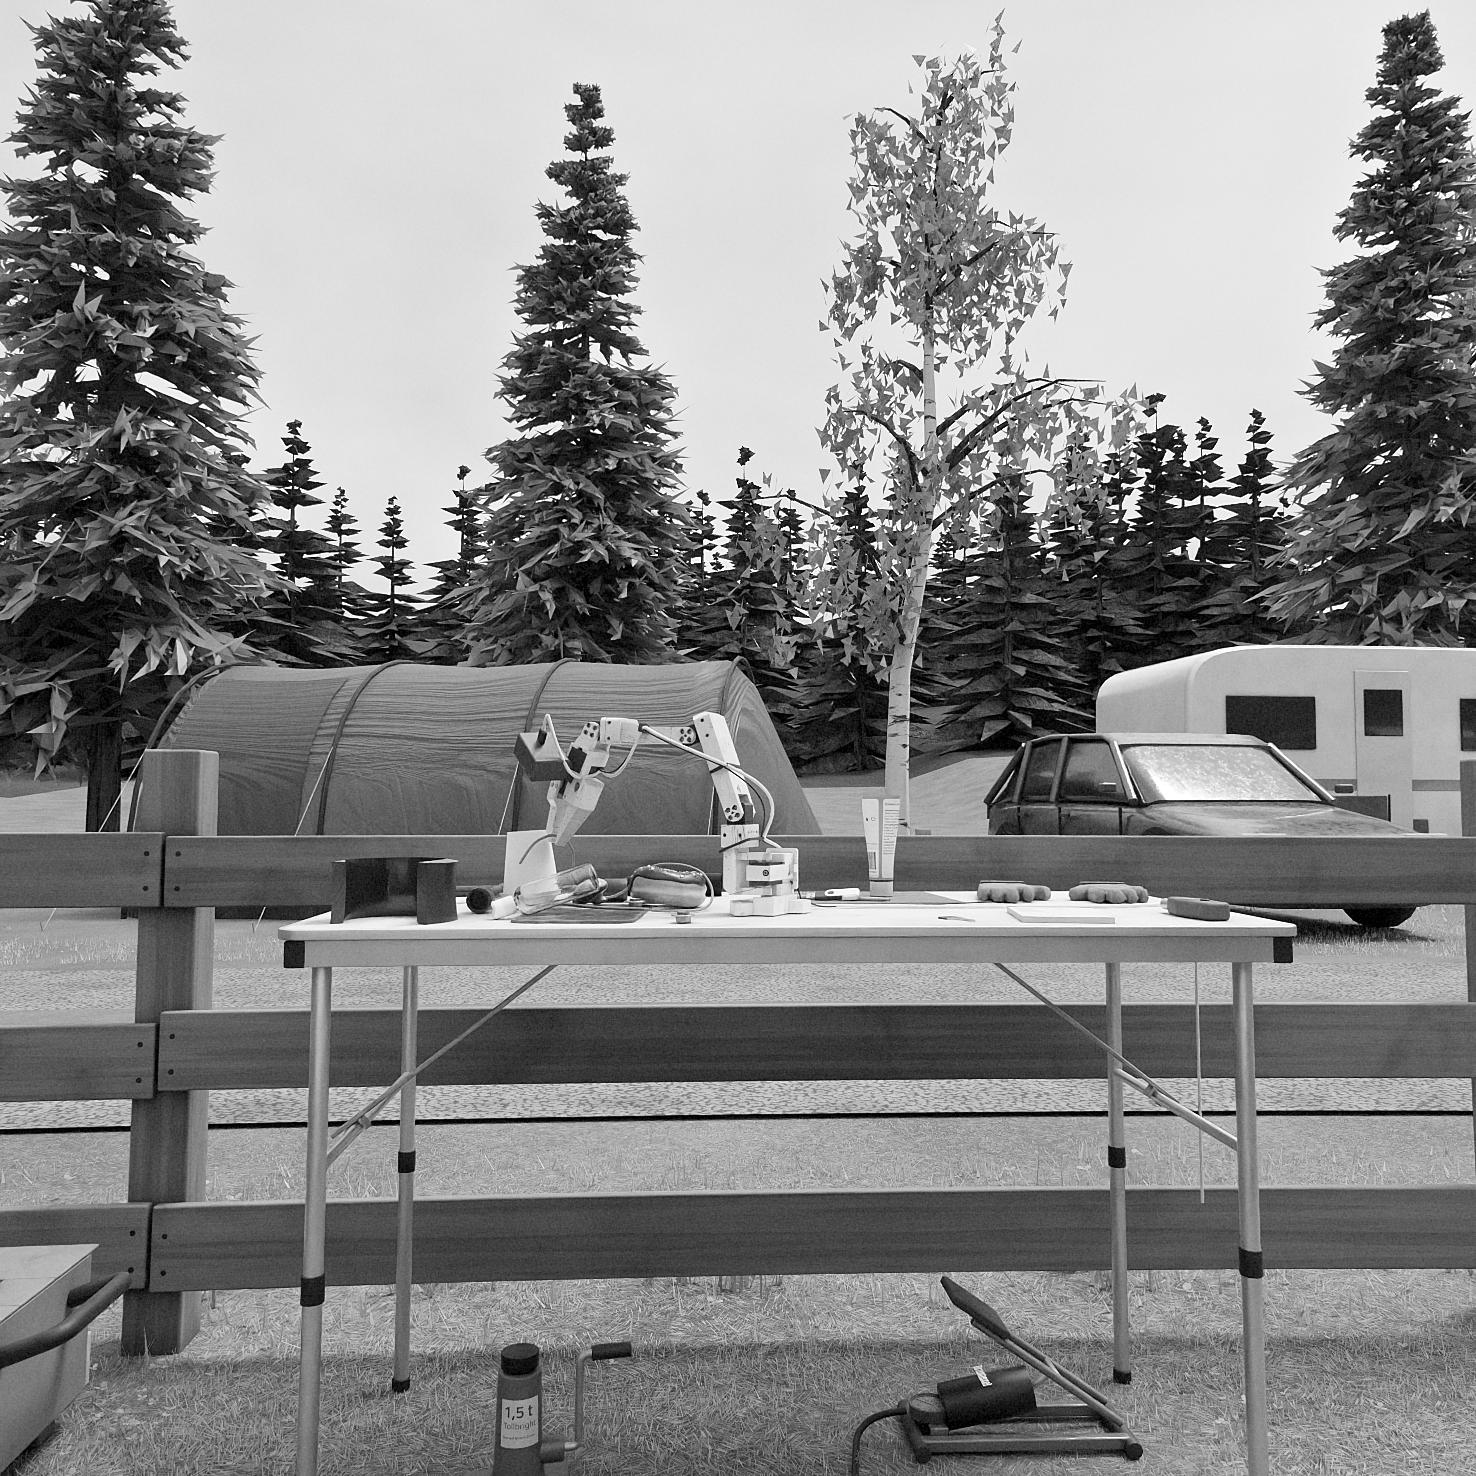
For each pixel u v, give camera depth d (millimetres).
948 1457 1671
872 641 18201
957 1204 2048
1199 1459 1675
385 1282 1990
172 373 14854
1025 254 16655
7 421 13370
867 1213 2039
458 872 2031
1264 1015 2093
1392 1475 1647
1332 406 20079
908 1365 1938
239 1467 1654
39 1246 1798
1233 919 1523
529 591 20532
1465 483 18795
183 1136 2007
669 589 22527
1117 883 1878
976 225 15477
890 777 17123
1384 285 19117
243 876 2011
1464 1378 1909
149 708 14898
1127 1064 1755
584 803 1629
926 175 16096
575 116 23030
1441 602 17805
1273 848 2110
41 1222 1966
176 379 14866
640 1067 2031
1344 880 2114
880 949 1421
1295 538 19261
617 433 22069
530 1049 2022
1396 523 19488
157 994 2016
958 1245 2044
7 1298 1614
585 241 23019
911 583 16355
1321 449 20380
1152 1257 2061
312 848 2020
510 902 1493
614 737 1612
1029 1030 2070
